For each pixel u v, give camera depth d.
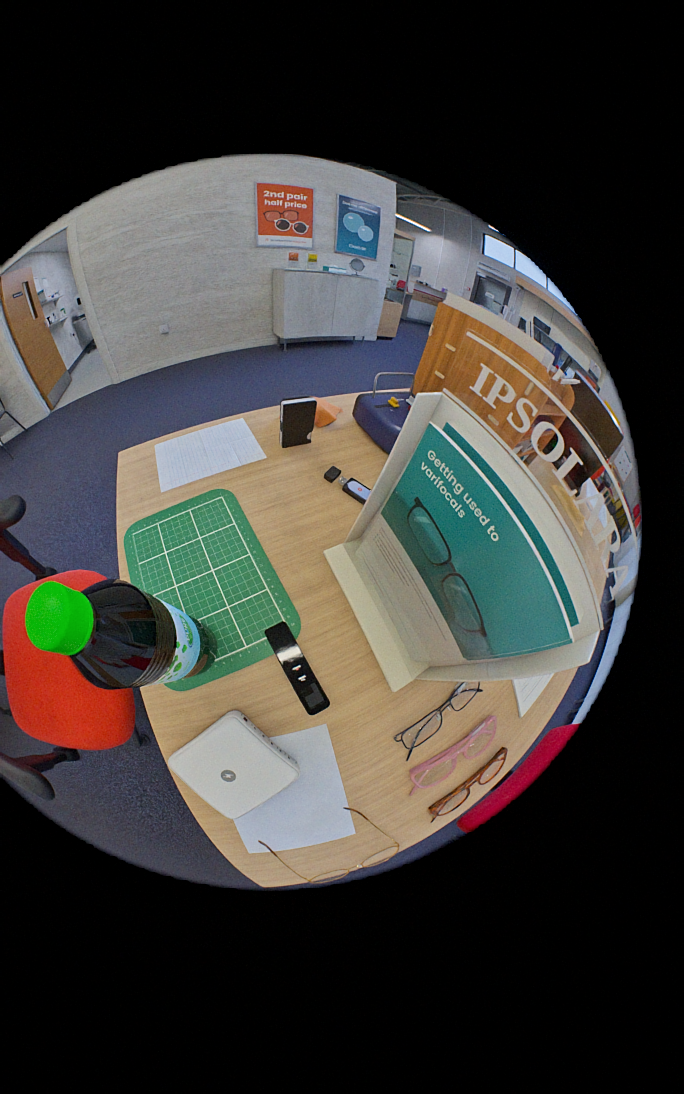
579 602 0.055
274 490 0.354
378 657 0.226
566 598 0.061
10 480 1.443
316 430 0.427
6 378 1.313
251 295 1.876
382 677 0.220
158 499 0.350
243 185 0.682
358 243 1.454
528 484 0.088
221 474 0.372
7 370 1.258
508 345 0.187
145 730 0.678
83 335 3.105
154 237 1.008
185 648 0.143
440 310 0.265
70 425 1.766
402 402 0.387
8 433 1.771
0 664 0.367
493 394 0.090
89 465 1.440
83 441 1.601
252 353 2.300
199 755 0.158
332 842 0.103
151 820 0.415
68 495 1.304
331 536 0.314
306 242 1.426
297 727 0.197
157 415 1.697
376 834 0.101
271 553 0.303
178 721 0.198
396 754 0.169
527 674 0.076
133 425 1.649
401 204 1.876
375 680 0.219
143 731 0.675
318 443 0.408
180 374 2.083
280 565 0.294
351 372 2.055
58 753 0.270
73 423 1.778
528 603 0.079
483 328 0.211
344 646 0.242
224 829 0.121
